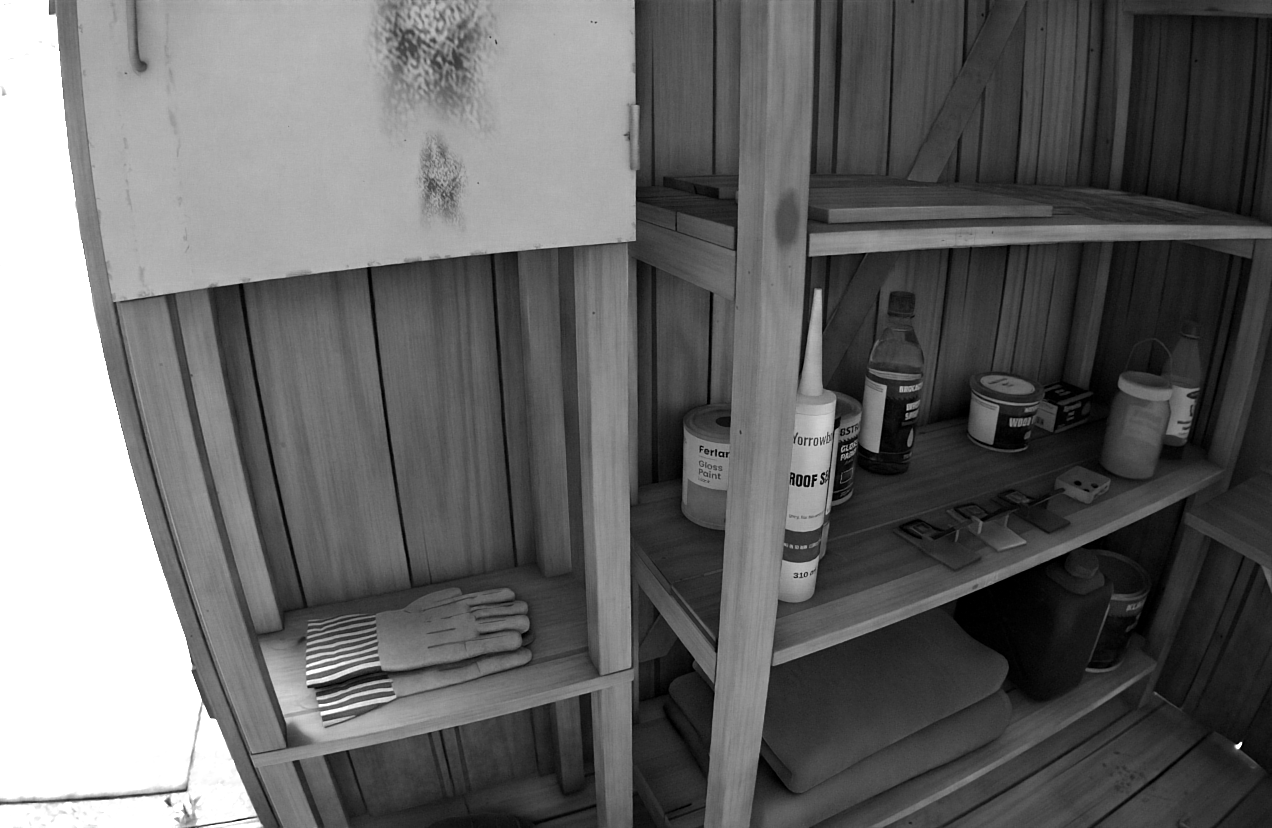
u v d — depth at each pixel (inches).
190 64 17.02
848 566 31.65
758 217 20.69
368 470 33.29
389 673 29.65
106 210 17.37
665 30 31.51
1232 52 35.17
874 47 35.66
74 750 42.16
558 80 20.99
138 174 17.43
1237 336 36.83
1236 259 38.18
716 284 23.58
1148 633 44.76
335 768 38.00
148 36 16.31
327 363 30.97
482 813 38.72
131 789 39.97
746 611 25.33
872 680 37.07
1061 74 41.14
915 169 38.93
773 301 21.45
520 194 21.77
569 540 36.63
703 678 40.32
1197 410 42.39
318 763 35.51
